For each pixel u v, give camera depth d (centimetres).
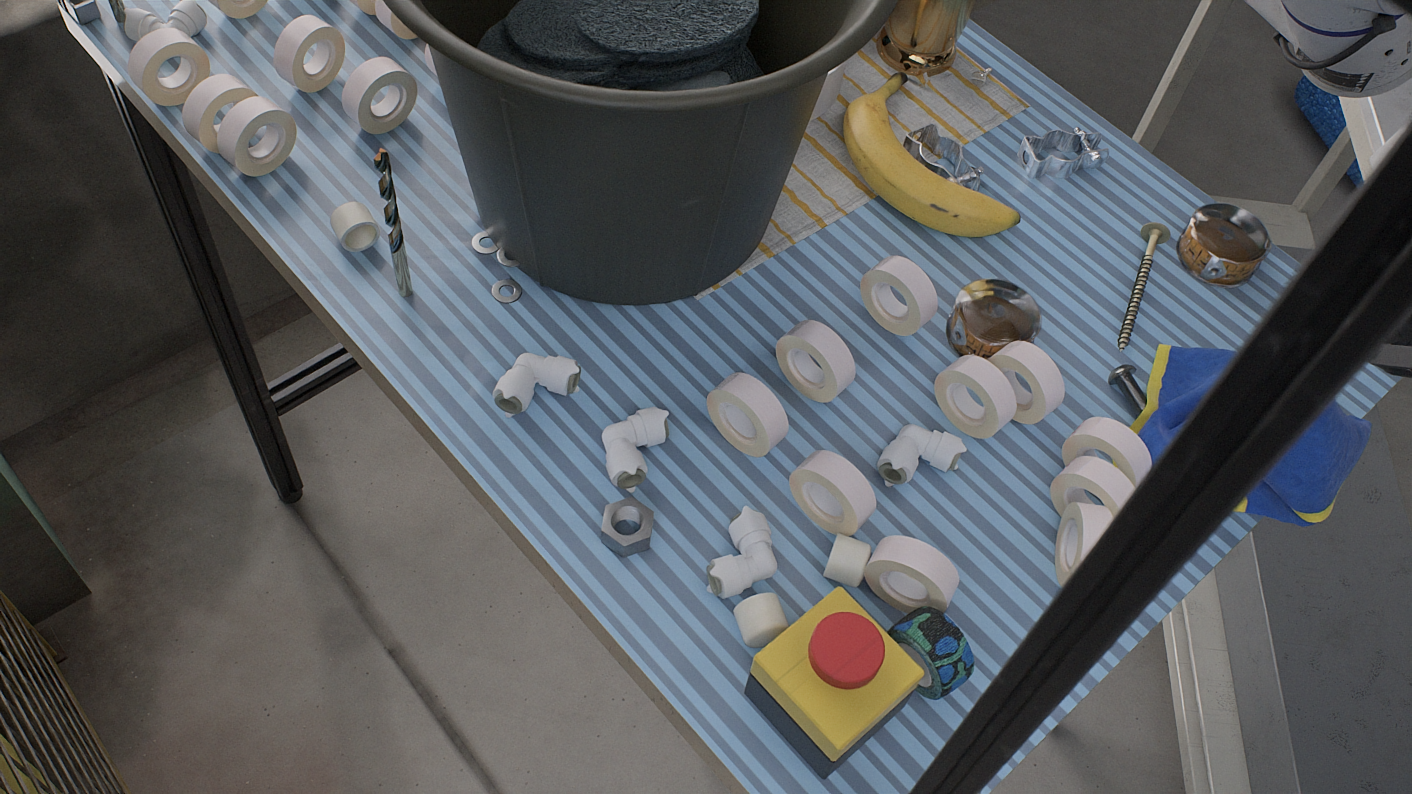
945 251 92.3
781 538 77.6
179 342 173.8
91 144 192.3
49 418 165.1
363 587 156.3
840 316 87.9
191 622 151.6
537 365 80.7
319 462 165.5
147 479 161.6
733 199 78.2
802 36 85.1
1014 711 42.0
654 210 76.0
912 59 101.6
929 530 79.0
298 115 93.6
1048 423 84.5
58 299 175.8
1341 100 123.4
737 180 76.4
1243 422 27.3
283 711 146.7
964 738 44.9
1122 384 85.6
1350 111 121.4
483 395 81.4
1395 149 20.9
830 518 77.4
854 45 68.1
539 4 86.8
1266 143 218.7
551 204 76.7
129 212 185.6
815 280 89.5
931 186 91.1
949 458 79.7
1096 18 233.4
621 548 75.0
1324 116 213.3
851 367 80.7
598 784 145.5
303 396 148.0
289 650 150.9
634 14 82.9
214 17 98.5
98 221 184.2
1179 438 28.5
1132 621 35.8
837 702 66.4
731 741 70.2
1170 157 214.3
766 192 81.2
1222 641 147.0
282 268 87.4
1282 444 26.2
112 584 153.3
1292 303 24.1
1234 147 217.3
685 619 74.0
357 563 158.0
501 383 79.4
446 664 151.8
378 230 86.3
